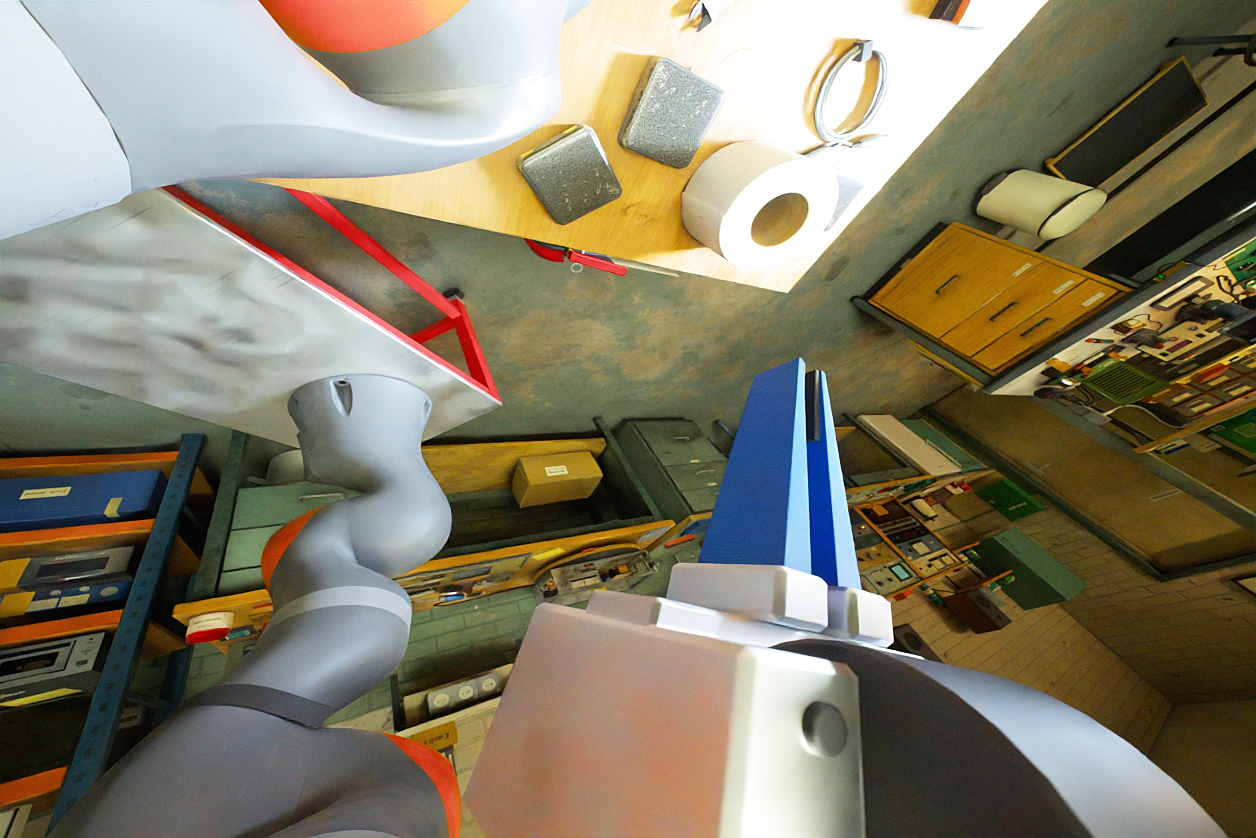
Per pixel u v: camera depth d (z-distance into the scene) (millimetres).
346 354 733
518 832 59
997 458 3519
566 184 466
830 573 90
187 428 1483
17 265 486
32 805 893
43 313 535
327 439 702
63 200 101
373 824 201
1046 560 3176
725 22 401
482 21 163
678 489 2004
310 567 501
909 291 1858
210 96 104
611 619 71
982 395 3671
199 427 1496
